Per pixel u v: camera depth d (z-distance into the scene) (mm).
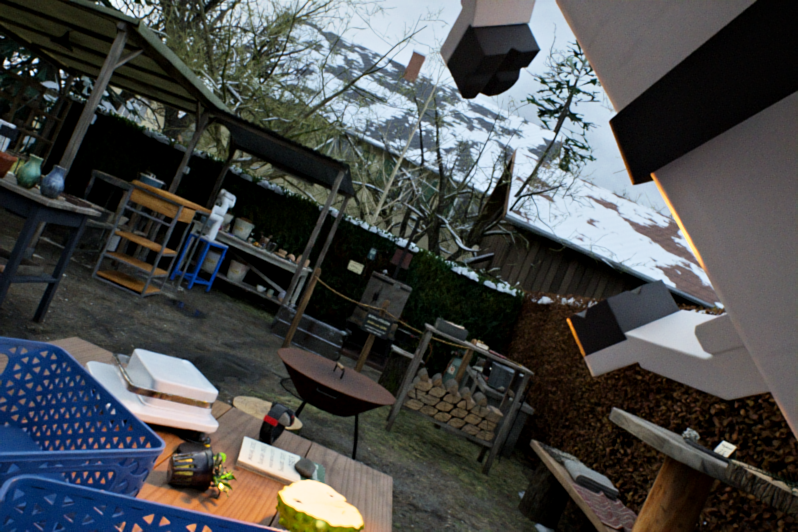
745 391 97
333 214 8339
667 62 87
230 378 4095
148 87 7326
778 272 79
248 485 849
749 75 71
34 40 7179
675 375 109
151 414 865
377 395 3378
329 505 774
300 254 8330
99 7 4635
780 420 2675
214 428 927
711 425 3487
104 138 8355
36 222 3082
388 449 4066
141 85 7549
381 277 7339
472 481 4189
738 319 87
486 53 139
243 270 7700
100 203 8757
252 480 870
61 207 3152
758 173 79
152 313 4972
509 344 8314
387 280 7305
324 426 3947
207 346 4686
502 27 144
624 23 92
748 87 72
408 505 3200
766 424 2749
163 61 5423
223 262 8419
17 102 6799
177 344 4362
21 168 3074
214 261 7652
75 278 4987
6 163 3101
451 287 8312
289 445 1079
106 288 5141
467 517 3417
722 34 73
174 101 7833
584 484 3353
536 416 5954
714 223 86
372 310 7306
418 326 8337
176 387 905
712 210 86
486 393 5389
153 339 4216
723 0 78
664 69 87
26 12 5617
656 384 3826
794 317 79
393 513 3002
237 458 924
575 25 101
